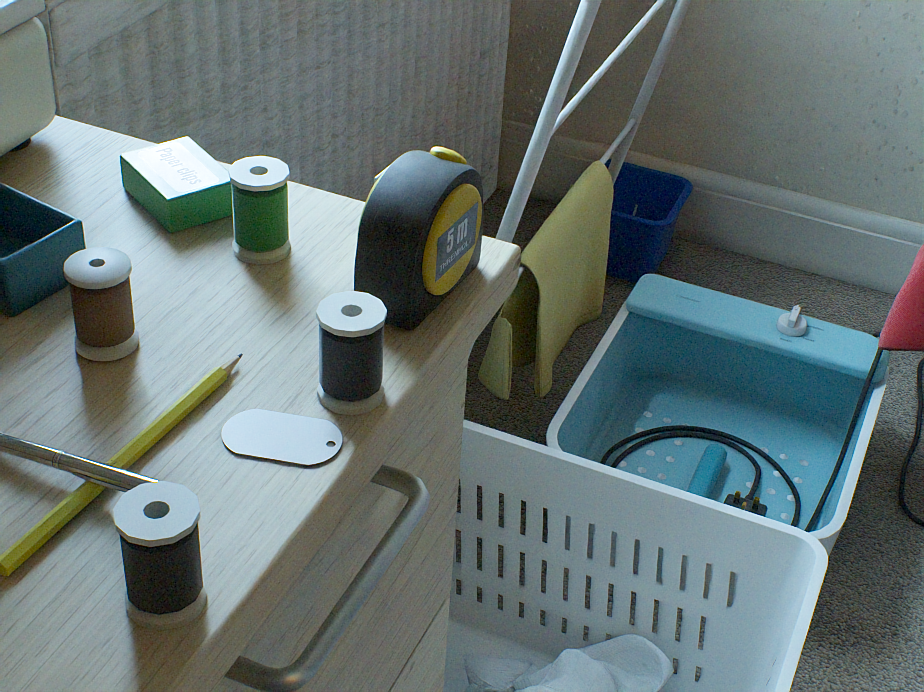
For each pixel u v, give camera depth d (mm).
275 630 580
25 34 698
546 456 1306
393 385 588
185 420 561
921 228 1952
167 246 666
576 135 2109
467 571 1410
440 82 1626
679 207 1953
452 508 789
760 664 1297
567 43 1139
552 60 2056
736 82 1955
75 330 591
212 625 474
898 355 1896
